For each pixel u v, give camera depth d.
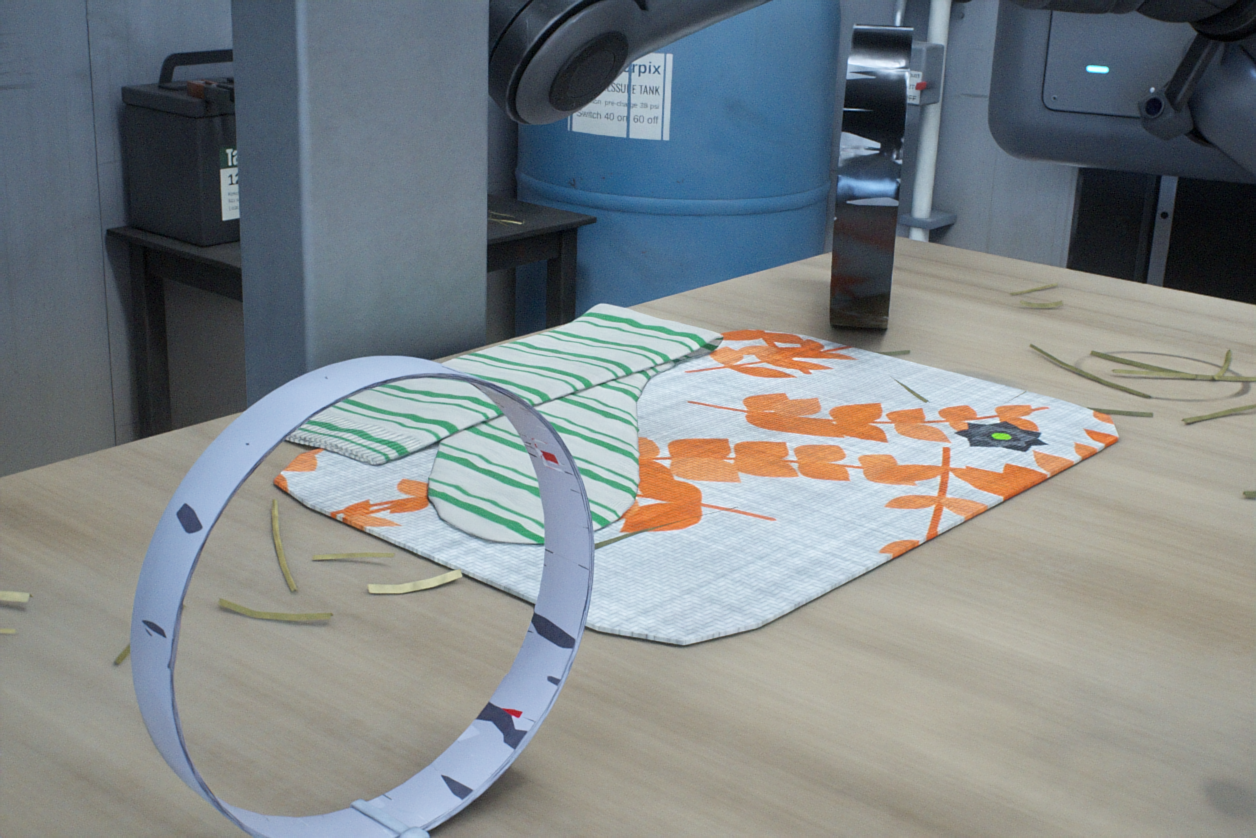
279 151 0.503
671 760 0.310
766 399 0.515
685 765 0.308
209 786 0.295
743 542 0.406
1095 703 0.337
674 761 0.310
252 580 0.379
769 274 0.681
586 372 0.520
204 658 0.342
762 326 0.604
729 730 0.321
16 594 0.360
